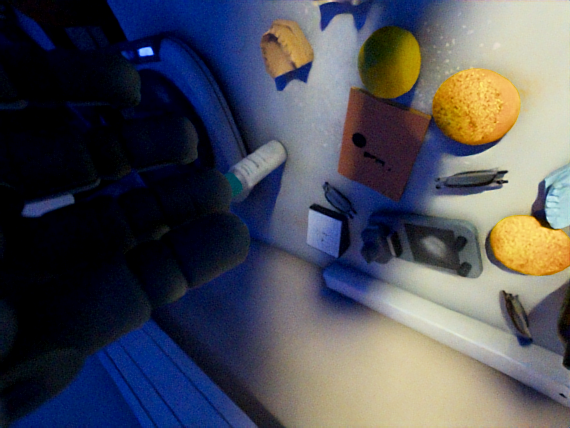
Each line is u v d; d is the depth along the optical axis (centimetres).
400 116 39.2
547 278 40.3
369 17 35.9
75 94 7.8
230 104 62.3
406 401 50.8
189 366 59.3
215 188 8.3
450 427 46.9
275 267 82.0
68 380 5.9
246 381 60.5
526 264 36.8
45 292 5.6
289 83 49.2
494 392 48.8
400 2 33.1
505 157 35.1
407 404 50.4
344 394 54.0
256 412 55.7
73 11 72.5
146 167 8.6
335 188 56.2
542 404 47.0
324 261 73.9
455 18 30.9
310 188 61.0
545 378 44.9
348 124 45.0
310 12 40.2
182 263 6.6
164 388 57.2
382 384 53.6
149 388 58.1
